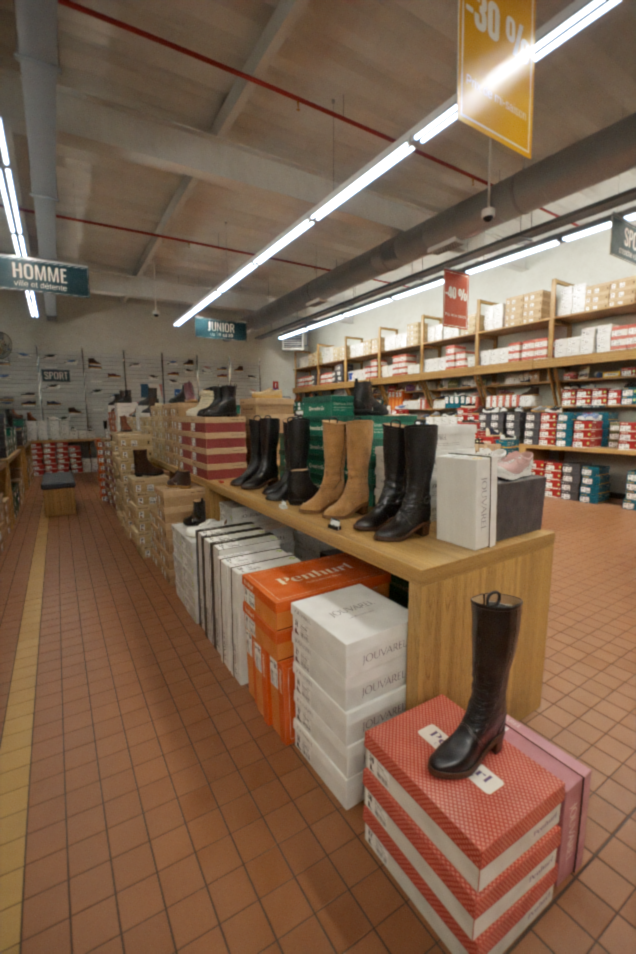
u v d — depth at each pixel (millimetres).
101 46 3322
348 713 1293
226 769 1508
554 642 2330
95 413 10463
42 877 1133
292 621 1608
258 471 2807
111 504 6142
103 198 5772
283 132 4471
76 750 1592
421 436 1574
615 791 1386
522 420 6770
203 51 3443
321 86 3776
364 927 1020
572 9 2132
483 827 919
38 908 1056
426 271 6512
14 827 1277
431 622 1352
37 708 1825
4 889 1099
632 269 5831
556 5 2971
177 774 1486
